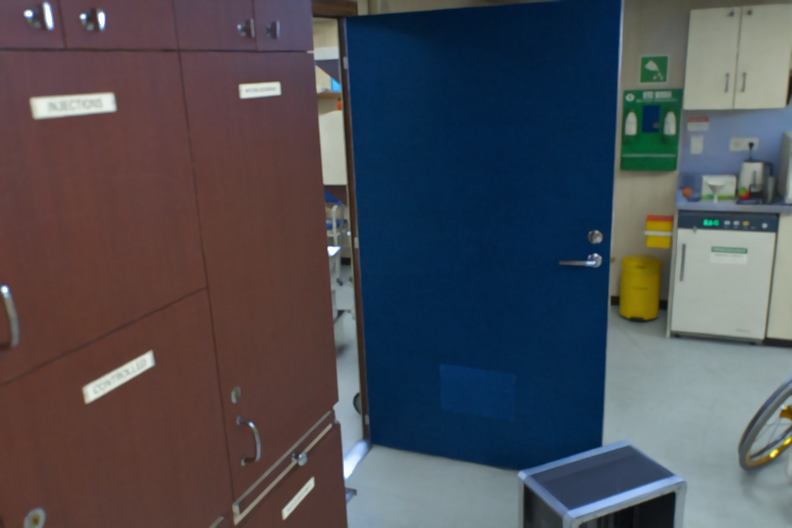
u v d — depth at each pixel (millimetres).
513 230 2829
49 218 978
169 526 1262
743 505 2833
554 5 2538
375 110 2918
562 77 2595
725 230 4205
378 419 3342
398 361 3210
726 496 2895
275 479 1603
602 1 2474
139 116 1125
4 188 910
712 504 2848
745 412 3563
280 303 1564
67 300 1017
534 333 2915
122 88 1087
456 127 2804
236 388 1425
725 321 4331
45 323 984
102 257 1073
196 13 1236
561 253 2778
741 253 4189
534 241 2807
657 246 4433
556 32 2561
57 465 1020
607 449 2412
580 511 2088
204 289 1310
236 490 1452
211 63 1284
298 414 1674
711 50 4218
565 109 2622
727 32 4161
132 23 1098
